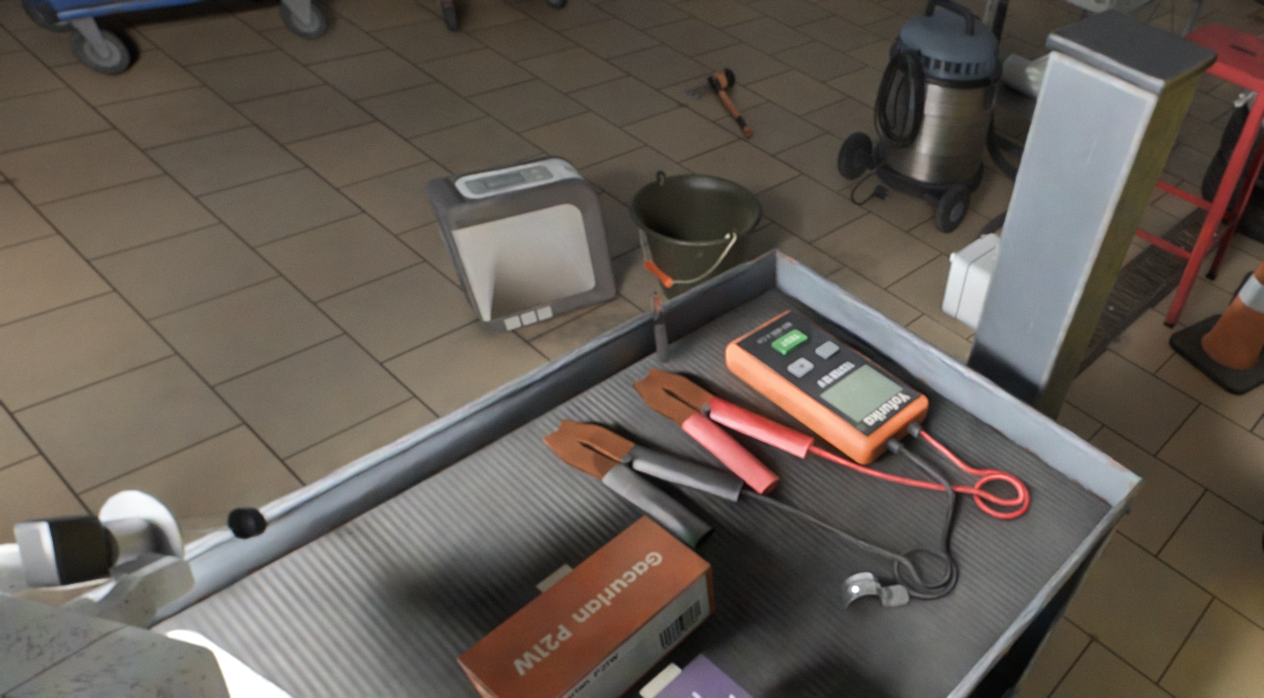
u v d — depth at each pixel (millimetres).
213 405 1602
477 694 471
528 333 1858
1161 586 1627
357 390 1677
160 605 318
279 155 2178
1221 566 1683
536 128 2453
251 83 2392
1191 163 2905
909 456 619
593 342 619
